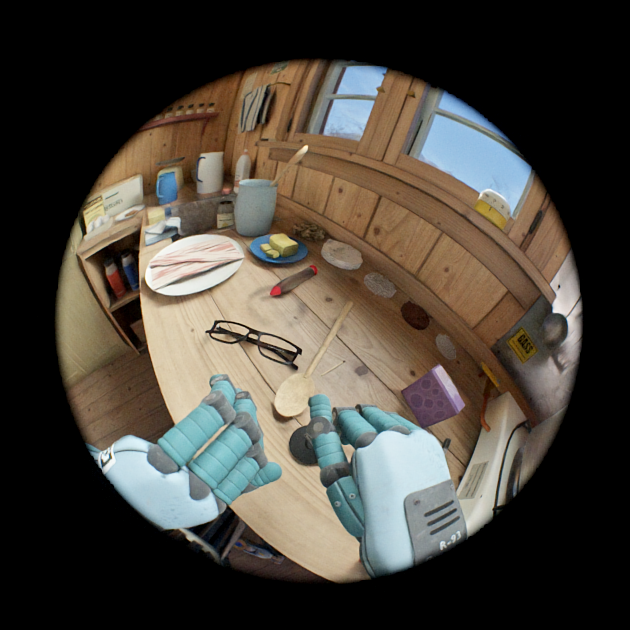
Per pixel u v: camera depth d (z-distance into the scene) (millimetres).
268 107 452
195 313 277
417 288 439
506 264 246
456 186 264
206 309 288
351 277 447
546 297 156
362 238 515
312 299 364
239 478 64
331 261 452
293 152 501
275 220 570
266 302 331
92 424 436
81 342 481
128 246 796
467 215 230
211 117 514
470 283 341
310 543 110
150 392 809
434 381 217
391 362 313
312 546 107
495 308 312
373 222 468
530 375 252
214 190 716
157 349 217
